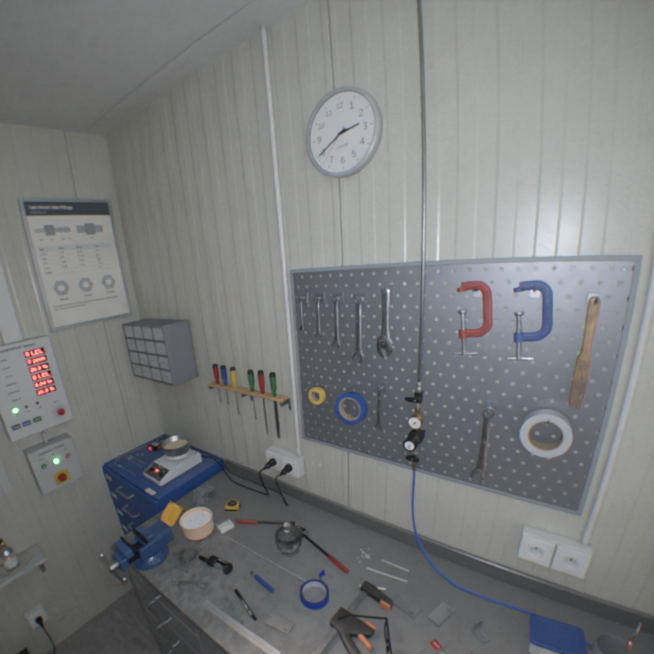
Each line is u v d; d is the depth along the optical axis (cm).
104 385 188.0
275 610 105.5
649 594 79.1
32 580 167.9
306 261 117.2
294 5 88.5
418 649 88.9
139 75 116.4
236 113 115.2
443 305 92.0
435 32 73.0
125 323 182.0
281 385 143.3
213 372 162.4
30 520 164.9
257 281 133.8
